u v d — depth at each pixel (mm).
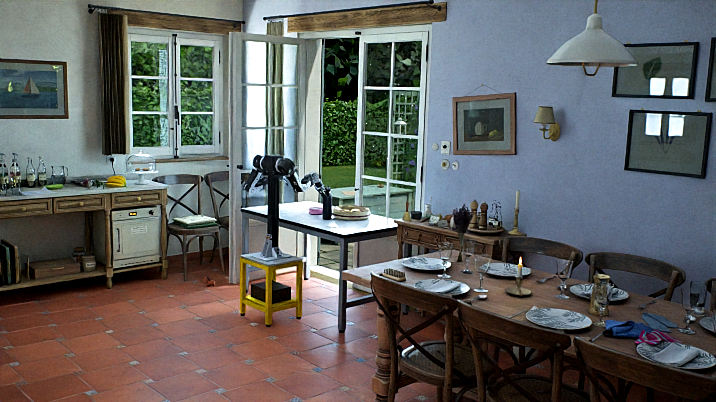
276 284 5230
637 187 4071
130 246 5928
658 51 3903
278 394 3908
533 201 4607
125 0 6093
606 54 2813
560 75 4378
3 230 5666
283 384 4043
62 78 5813
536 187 4580
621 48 2860
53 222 5933
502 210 4798
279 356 4469
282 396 3884
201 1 6594
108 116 6031
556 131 4421
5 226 5672
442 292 3221
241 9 6904
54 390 3869
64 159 5923
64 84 5823
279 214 5515
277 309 5044
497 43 4708
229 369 4237
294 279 6312
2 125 5551
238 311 5353
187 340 4703
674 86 3855
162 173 6566
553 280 3588
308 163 6610
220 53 6925
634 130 4047
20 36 5551
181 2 6456
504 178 4763
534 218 4613
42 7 5634
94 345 4559
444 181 5164
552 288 3437
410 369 3207
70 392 3850
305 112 6430
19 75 5581
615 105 4127
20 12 5526
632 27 4009
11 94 5560
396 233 5180
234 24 6867
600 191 4246
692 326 2913
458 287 3368
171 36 6543
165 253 6146
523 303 3170
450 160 5103
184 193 6754
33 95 5675
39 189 5570
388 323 3283
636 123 4034
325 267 6790
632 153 4068
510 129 4671
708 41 3708
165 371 4177
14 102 5583
